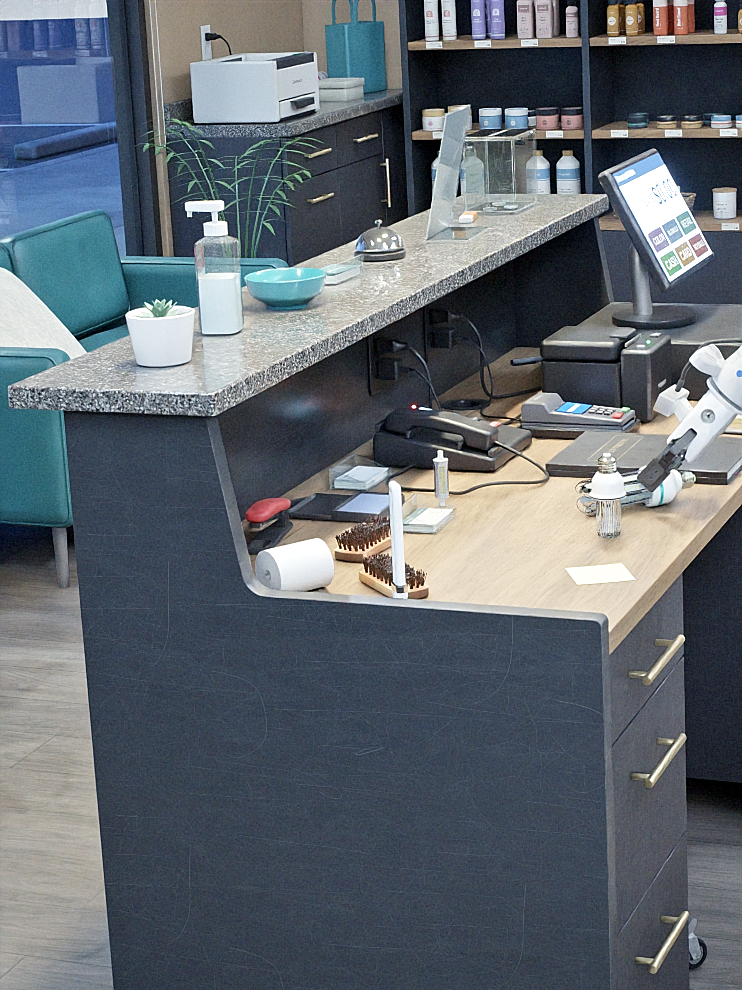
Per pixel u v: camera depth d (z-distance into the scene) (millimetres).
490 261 3751
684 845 3237
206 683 2948
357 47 8276
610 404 3808
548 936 2858
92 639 2995
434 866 2893
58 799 4364
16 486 5611
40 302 6023
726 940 3654
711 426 3210
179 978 3083
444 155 3887
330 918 2970
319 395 3583
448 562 3089
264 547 3173
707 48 8026
